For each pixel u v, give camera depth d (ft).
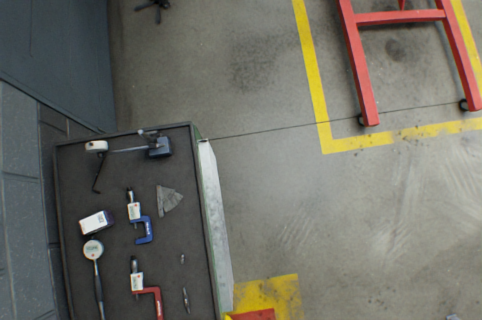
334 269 5.601
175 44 6.154
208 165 3.553
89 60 5.032
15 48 3.000
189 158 3.353
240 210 5.732
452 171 5.844
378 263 5.616
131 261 3.150
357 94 5.684
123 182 3.316
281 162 5.853
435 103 6.023
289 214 5.726
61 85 3.976
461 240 5.669
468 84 5.546
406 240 5.671
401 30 6.227
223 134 5.919
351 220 5.717
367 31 6.213
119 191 3.303
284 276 5.581
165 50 6.137
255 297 5.531
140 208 3.281
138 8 6.227
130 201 3.232
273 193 5.775
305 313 5.499
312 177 5.818
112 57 6.115
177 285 3.180
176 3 6.274
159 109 5.978
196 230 3.253
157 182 3.317
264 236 5.672
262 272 5.589
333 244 5.659
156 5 6.267
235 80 6.061
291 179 5.811
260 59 6.120
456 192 5.790
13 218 2.684
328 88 6.048
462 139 5.930
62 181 3.314
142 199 3.293
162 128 3.355
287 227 5.695
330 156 5.872
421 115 5.987
